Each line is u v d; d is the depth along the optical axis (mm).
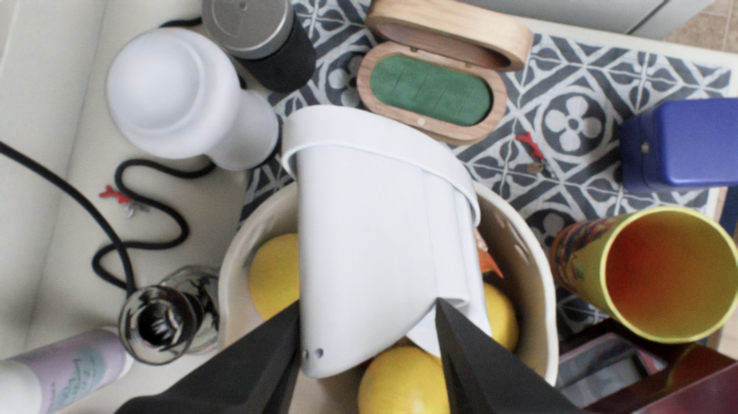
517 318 284
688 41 1236
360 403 282
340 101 417
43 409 316
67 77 411
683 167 328
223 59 247
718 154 327
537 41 408
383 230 145
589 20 433
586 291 309
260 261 265
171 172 421
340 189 143
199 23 427
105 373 379
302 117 147
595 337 329
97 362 370
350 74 418
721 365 235
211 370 107
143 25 437
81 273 429
